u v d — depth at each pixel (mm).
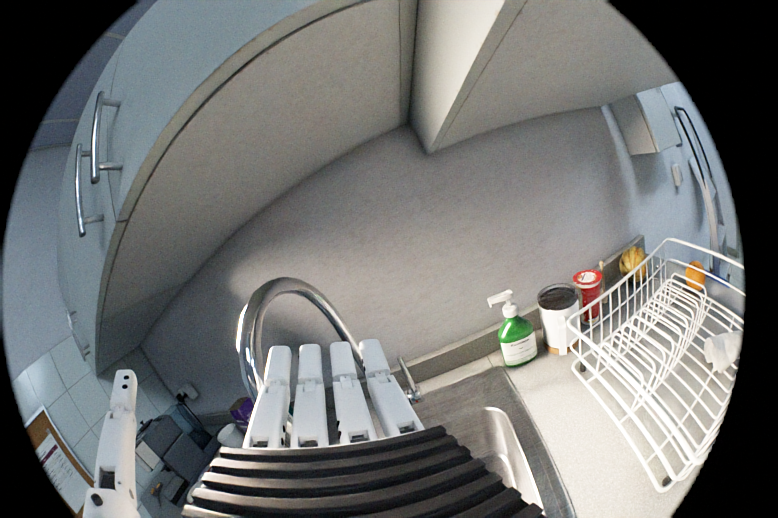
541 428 240
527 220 387
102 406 369
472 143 353
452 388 437
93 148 56
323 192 420
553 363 330
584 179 325
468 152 361
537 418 261
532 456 209
